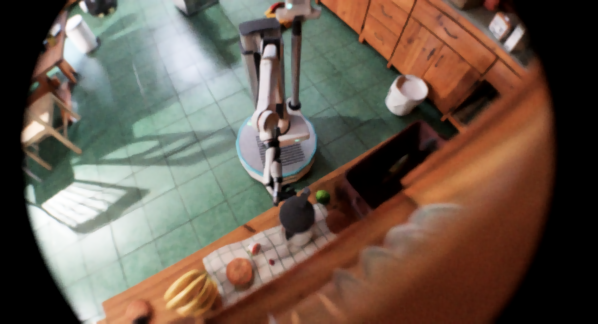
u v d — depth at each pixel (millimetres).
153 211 1800
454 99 1901
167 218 1778
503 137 248
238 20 2825
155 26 2825
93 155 2019
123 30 2823
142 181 1911
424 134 890
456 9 1528
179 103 2263
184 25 2809
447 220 107
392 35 2160
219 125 2148
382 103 2250
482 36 1427
